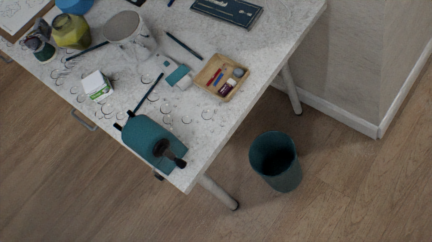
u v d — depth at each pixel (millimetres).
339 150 1514
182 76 907
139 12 1086
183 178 796
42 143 1847
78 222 1596
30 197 1707
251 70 900
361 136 1523
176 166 814
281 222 1421
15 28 1161
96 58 1029
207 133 839
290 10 969
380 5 884
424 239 1292
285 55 901
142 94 933
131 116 755
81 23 997
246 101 859
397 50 1167
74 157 1766
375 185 1416
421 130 1484
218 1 1022
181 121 869
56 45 1090
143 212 1557
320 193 1444
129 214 1565
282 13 970
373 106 1316
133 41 927
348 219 1376
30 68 1065
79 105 958
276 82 1484
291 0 986
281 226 1413
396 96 1472
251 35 954
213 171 1583
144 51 967
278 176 1281
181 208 1531
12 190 1746
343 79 1291
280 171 1485
